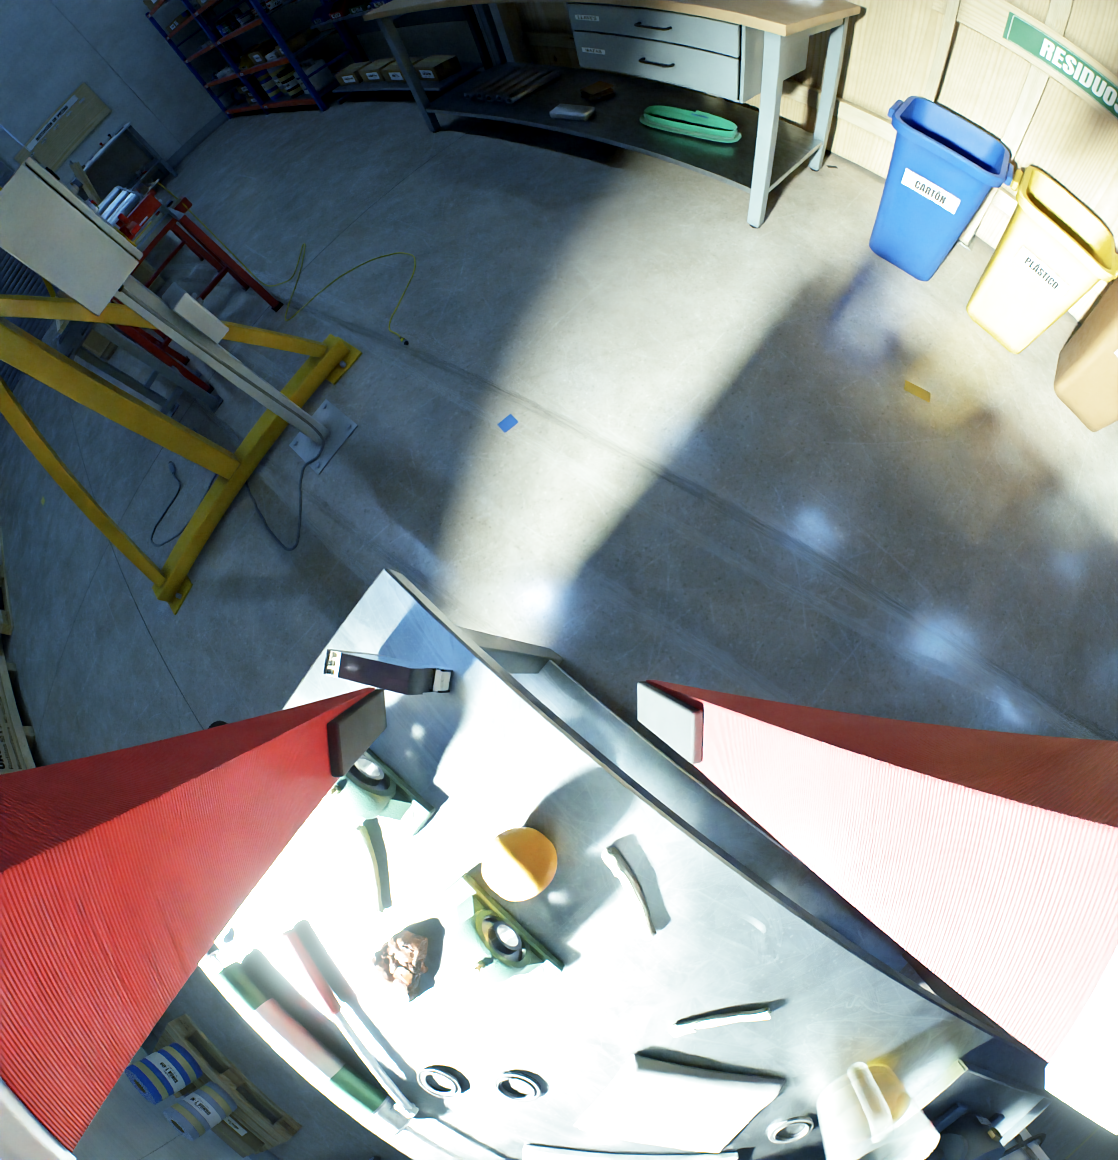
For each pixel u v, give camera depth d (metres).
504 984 0.400
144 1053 1.105
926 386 1.260
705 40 0.801
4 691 1.706
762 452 1.322
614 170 1.649
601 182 1.643
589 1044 0.369
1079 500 1.078
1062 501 1.095
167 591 1.567
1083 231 0.706
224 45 2.148
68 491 0.998
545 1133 0.342
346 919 0.440
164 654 1.595
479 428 1.494
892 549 1.204
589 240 1.579
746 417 1.350
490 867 0.370
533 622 1.349
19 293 2.328
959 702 1.085
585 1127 0.334
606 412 1.428
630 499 1.365
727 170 1.346
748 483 1.314
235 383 1.154
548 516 1.398
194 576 1.625
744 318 1.411
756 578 1.264
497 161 1.787
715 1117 0.311
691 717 0.074
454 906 0.412
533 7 1.445
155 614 1.643
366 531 1.499
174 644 1.591
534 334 1.529
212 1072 1.067
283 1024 0.387
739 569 1.277
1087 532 1.054
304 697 0.496
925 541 1.187
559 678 1.129
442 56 1.804
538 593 1.362
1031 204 0.676
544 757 0.441
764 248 1.453
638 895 0.390
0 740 1.473
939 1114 0.231
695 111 1.393
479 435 1.489
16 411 0.713
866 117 1.165
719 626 1.259
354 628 0.499
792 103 1.367
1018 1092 0.191
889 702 1.132
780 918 0.369
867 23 0.745
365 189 1.929
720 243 1.485
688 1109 0.322
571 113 1.503
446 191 1.793
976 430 1.203
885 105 1.068
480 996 0.400
